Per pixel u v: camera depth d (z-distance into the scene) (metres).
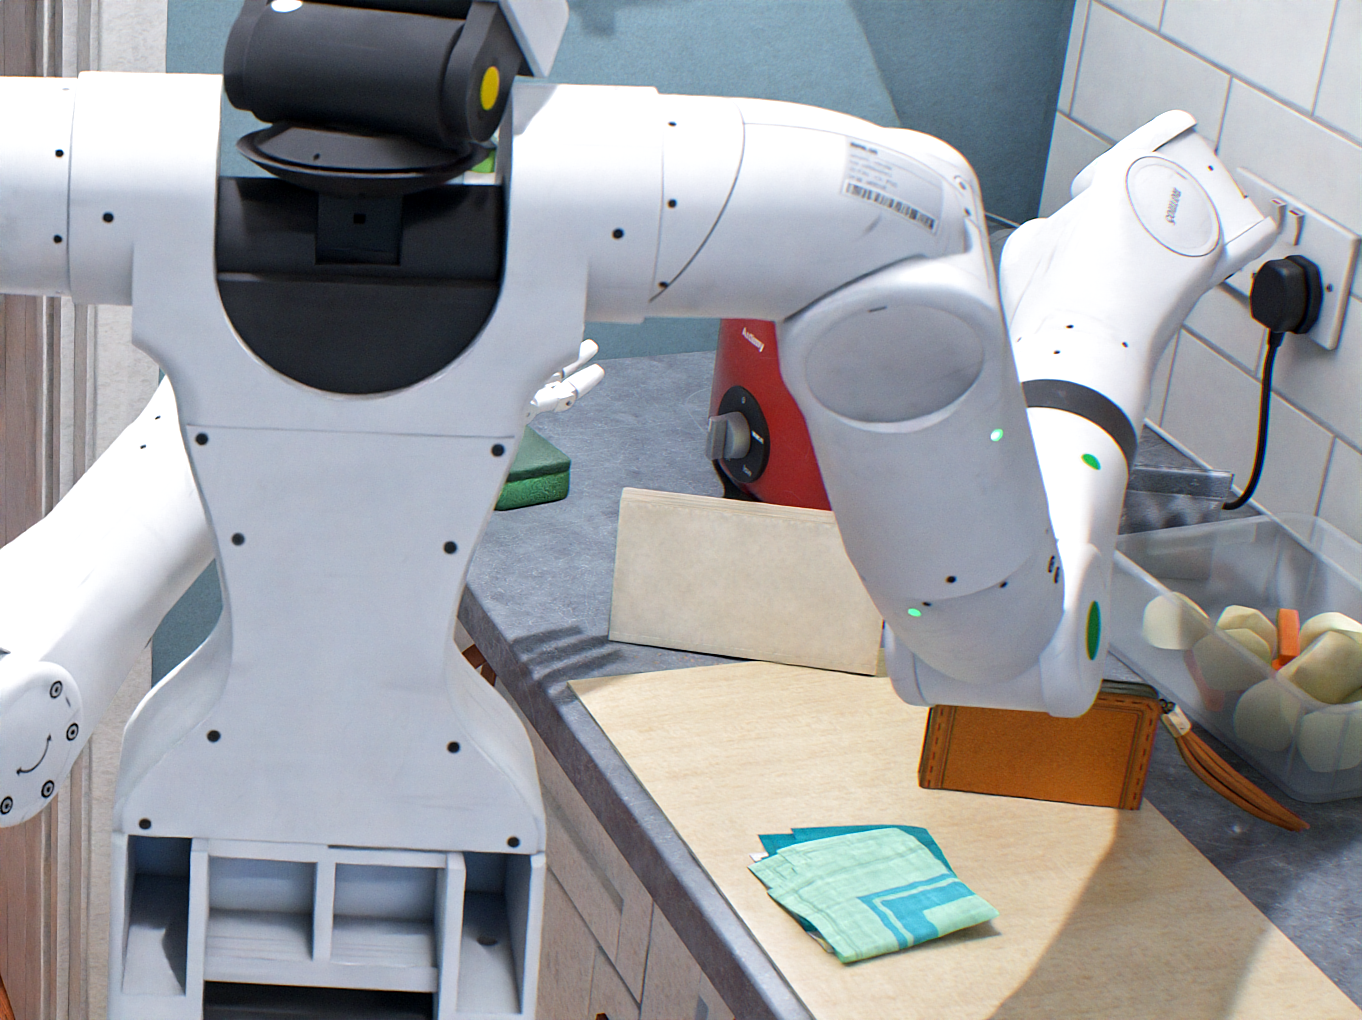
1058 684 1.400
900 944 1.623
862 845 1.705
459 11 1.223
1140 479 2.003
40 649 1.407
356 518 1.263
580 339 1.225
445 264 1.239
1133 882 1.689
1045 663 1.398
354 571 1.272
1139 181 1.584
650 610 1.931
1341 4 1.981
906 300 1.211
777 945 1.634
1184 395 2.209
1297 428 2.074
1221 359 2.157
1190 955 1.624
